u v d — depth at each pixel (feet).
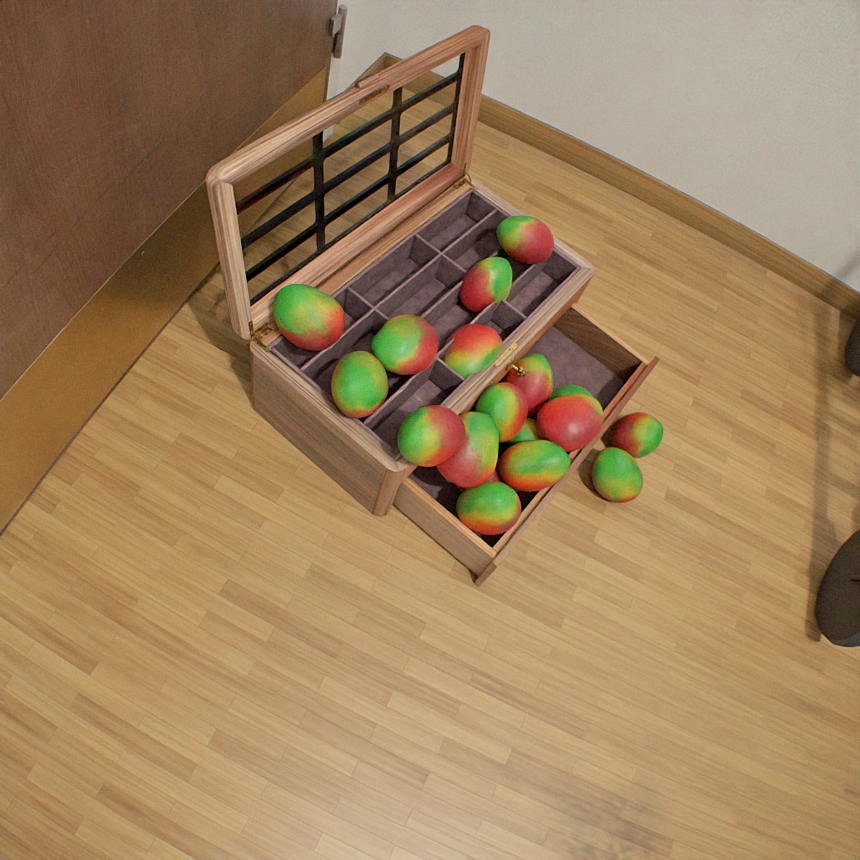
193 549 2.835
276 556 2.891
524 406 2.919
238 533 2.904
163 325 3.223
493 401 2.831
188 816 2.356
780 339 4.057
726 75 3.525
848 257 4.011
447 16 3.966
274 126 3.265
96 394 2.919
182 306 3.326
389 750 2.610
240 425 3.136
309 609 2.814
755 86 3.495
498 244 3.530
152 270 2.880
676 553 3.243
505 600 2.986
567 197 4.259
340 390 2.543
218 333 3.337
